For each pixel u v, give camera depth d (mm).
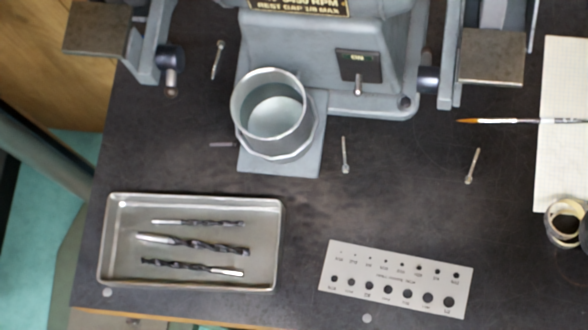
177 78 761
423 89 584
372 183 731
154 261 711
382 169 733
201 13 775
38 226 1680
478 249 713
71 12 574
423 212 723
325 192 730
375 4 561
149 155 744
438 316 701
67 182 1277
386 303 704
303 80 719
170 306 711
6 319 1638
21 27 1228
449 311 700
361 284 708
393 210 724
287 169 717
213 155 742
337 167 735
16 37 1267
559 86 745
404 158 735
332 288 708
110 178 740
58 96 1513
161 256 719
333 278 712
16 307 1643
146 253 720
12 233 1679
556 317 697
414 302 702
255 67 702
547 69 749
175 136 747
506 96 745
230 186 734
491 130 738
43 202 1692
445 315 699
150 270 716
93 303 714
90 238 728
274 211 725
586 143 731
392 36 668
